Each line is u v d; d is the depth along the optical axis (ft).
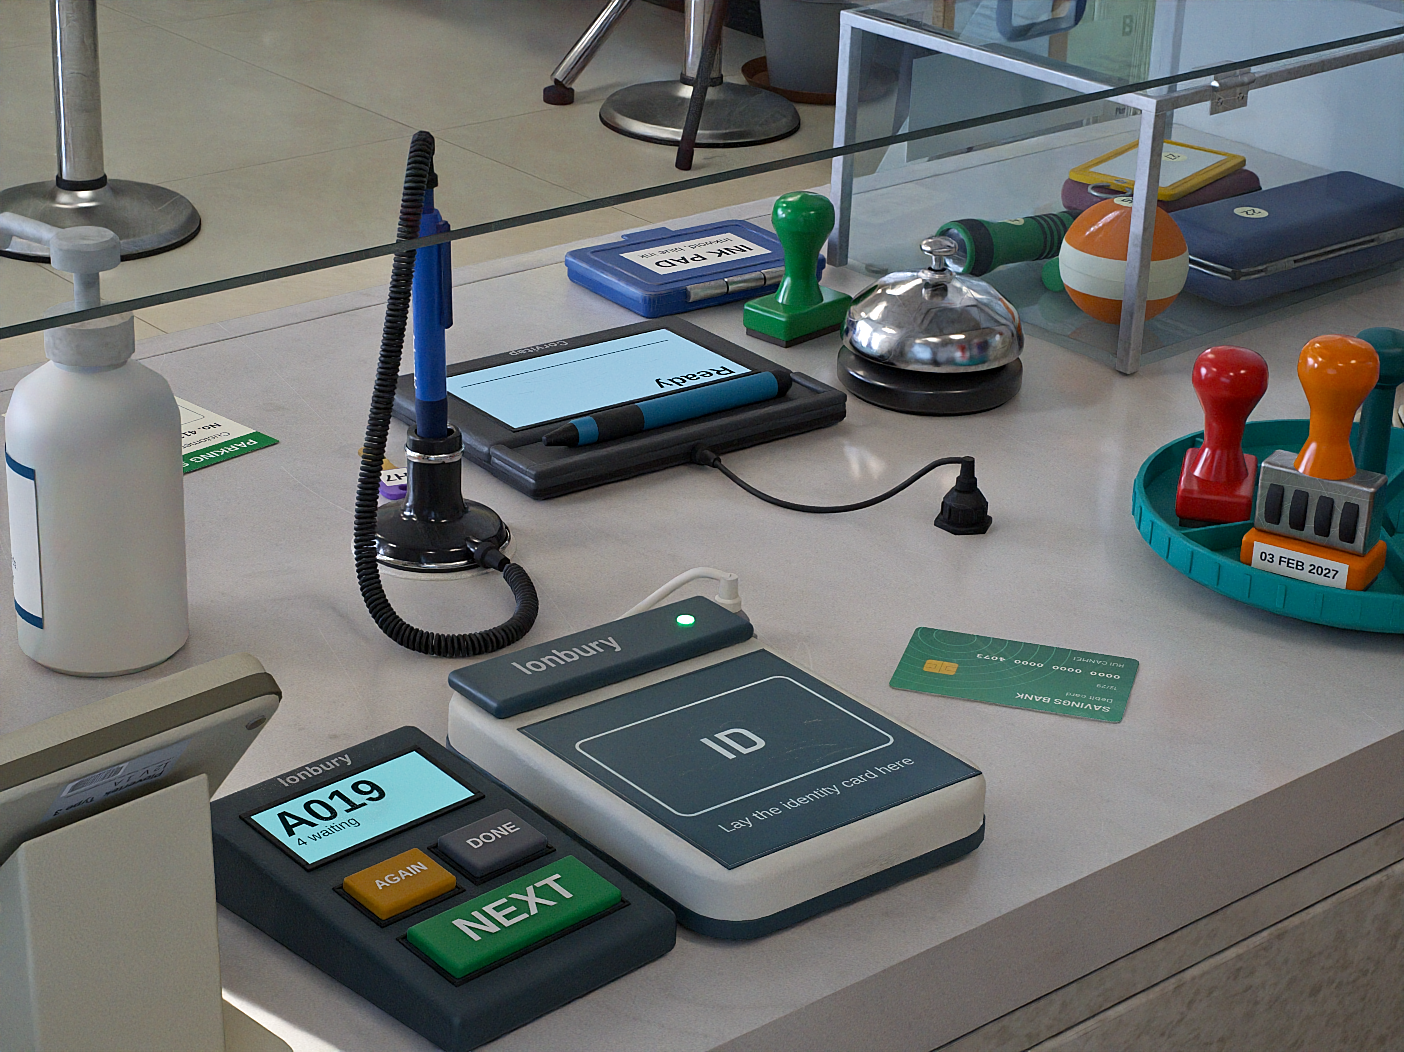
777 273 4.745
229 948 2.894
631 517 3.919
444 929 2.792
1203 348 4.626
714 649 3.338
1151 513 3.777
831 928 2.975
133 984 2.552
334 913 2.819
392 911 2.817
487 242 13.205
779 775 3.076
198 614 3.591
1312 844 3.385
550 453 4.003
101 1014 2.535
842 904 3.019
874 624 3.642
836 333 4.622
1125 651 3.599
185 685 2.497
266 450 4.084
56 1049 2.509
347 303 4.660
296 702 3.386
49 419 3.295
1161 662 3.575
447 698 3.411
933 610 3.687
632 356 4.335
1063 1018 3.180
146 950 2.552
